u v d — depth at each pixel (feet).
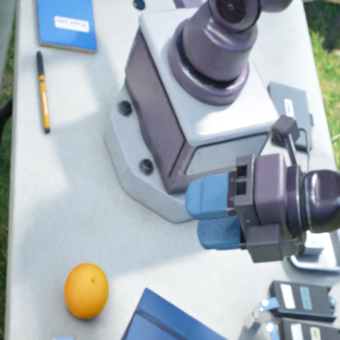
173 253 4.186
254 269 4.317
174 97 3.924
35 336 3.695
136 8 4.996
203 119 3.902
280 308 4.174
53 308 3.795
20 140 4.207
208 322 4.052
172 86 3.946
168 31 4.122
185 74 3.905
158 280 4.073
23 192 4.056
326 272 4.479
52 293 3.832
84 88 4.534
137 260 4.089
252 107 4.060
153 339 3.310
